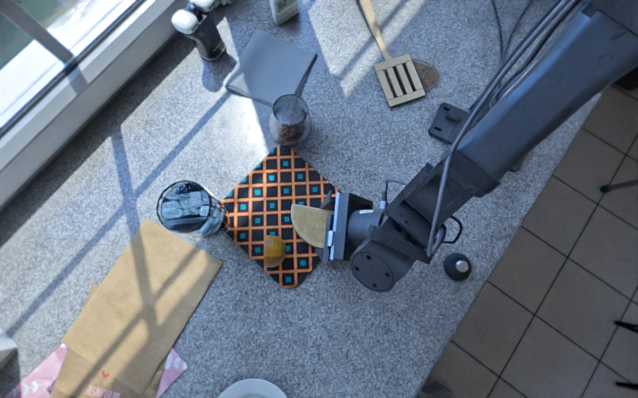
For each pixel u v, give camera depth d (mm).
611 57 242
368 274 386
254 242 597
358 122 655
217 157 639
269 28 707
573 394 1315
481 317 1383
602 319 1381
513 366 1339
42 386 544
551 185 1517
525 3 721
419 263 591
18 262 593
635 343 1359
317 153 640
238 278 586
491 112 308
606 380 1327
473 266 590
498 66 684
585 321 1379
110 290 578
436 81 676
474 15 714
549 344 1358
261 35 685
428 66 685
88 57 577
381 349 558
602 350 1353
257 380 533
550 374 1332
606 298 1400
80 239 602
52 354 556
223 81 677
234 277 586
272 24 709
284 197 616
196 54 692
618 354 1349
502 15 714
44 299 578
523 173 630
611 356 1347
